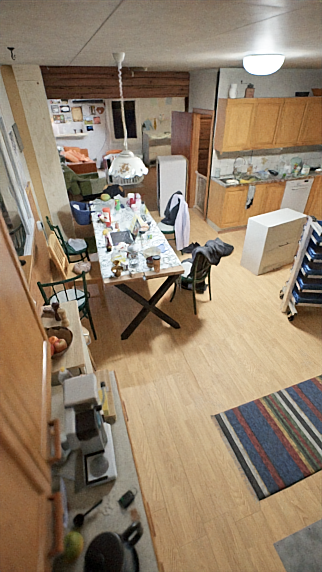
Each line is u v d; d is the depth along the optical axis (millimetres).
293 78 4463
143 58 2626
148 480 1907
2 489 436
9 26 1215
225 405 2352
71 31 1334
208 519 1733
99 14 1026
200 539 1657
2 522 414
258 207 4998
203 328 3101
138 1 873
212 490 1857
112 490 1112
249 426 2200
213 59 2775
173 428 2196
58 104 7998
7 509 439
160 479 1911
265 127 4466
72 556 919
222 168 4945
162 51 2115
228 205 4766
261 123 4408
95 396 988
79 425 928
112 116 8582
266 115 4362
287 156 5230
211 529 1694
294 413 2285
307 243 2754
